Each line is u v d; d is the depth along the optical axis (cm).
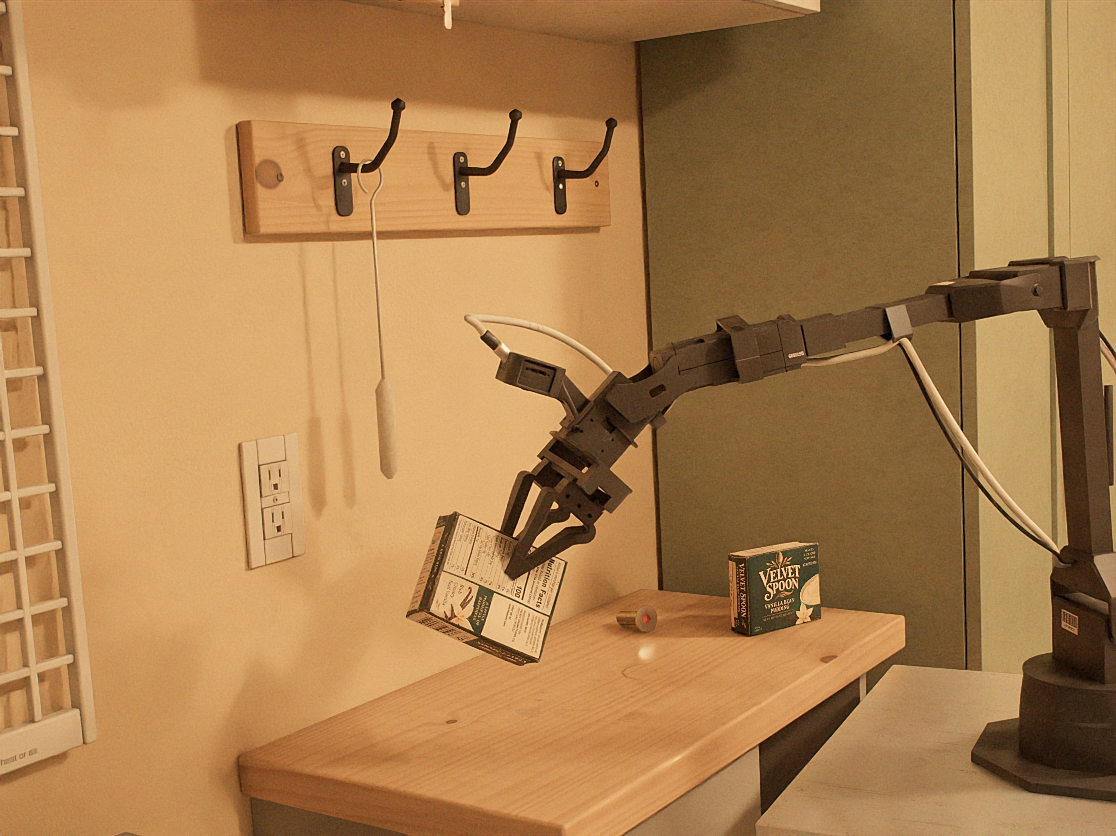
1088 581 125.8
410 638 149.6
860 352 120.8
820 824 118.4
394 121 131.6
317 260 137.2
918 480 167.9
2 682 106.8
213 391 127.0
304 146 132.5
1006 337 173.4
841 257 169.9
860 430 171.2
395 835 121.6
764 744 175.4
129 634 120.1
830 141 168.9
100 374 117.1
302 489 136.2
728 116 175.9
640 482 186.3
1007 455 174.8
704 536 185.1
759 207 175.0
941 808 120.4
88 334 116.1
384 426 136.3
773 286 175.3
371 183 140.0
